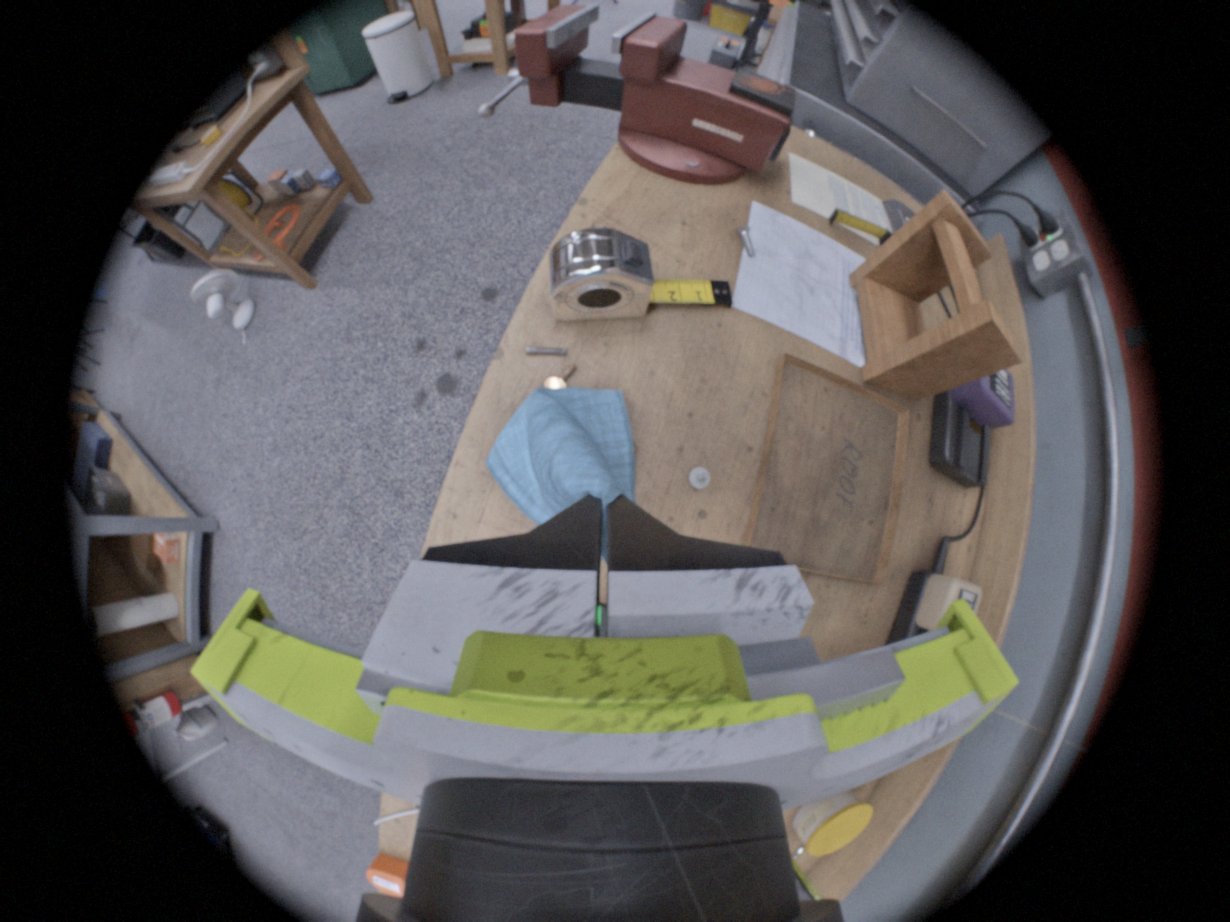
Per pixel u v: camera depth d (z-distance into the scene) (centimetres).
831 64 39.9
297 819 94.9
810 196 39.6
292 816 94.7
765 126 28.1
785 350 36.9
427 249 127.7
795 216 39.0
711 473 35.2
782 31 45.2
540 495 30.9
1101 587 14.4
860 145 42.0
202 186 40.9
